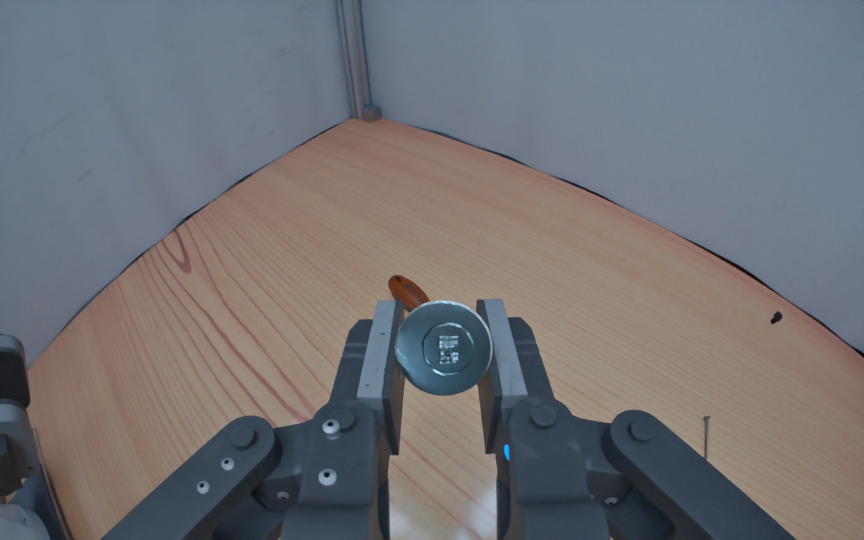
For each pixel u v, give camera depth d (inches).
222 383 12.67
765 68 9.32
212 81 16.83
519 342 3.44
